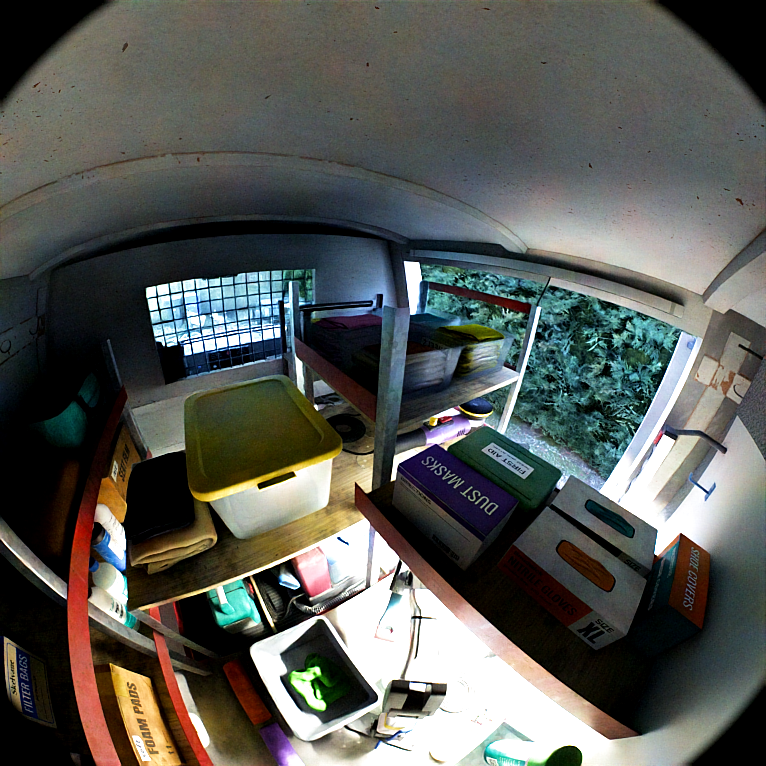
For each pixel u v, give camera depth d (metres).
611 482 0.882
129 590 0.303
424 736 0.347
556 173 0.223
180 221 0.556
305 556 0.696
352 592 0.876
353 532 0.877
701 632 0.103
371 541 0.670
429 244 0.992
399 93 0.133
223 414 0.564
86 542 0.264
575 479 0.465
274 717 0.363
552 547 0.332
